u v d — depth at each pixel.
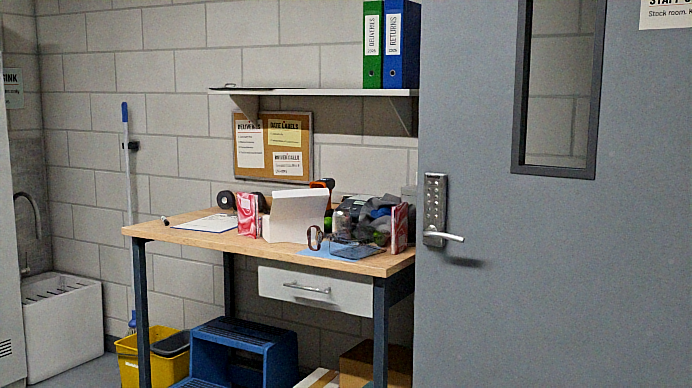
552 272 1.670
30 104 3.449
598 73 1.537
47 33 3.399
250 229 2.261
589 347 1.638
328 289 2.008
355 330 2.685
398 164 2.479
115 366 3.319
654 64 1.467
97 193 3.376
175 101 3.012
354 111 2.544
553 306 1.680
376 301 1.944
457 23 1.736
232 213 2.672
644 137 1.499
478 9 1.696
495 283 1.768
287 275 2.097
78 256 3.527
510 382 1.780
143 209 3.220
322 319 2.762
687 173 1.456
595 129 1.558
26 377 3.090
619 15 1.497
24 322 3.042
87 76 3.290
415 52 2.267
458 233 1.815
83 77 3.306
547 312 1.692
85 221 3.456
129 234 2.408
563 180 1.622
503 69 1.677
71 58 3.332
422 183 1.863
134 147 3.148
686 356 1.506
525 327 1.733
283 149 2.718
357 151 2.562
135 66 3.110
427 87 1.814
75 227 3.505
